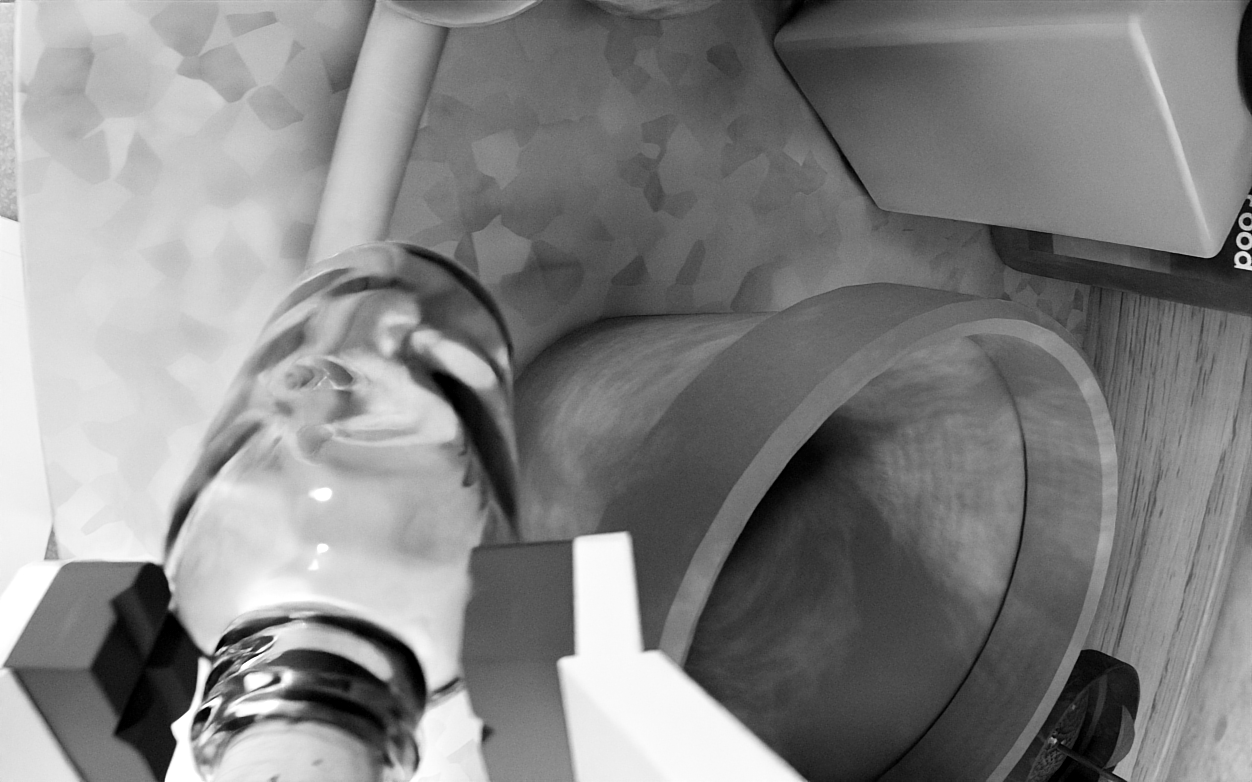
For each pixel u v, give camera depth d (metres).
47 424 0.193
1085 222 0.239
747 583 0.277
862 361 0.147
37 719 0.071
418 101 0.193
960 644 0.234
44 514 0.926
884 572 0.254
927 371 0.214
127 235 0.194
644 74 0.255
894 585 0.251
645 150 0.261
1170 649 0.392
